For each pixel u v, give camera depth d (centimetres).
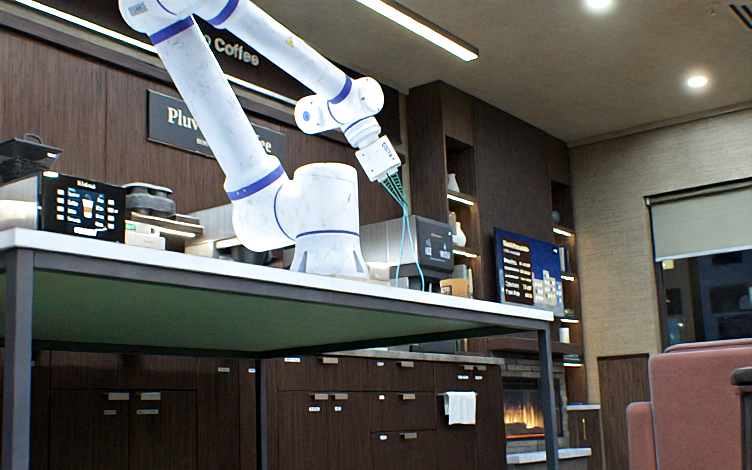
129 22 227.1
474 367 523.8
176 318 253.0
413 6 504.1
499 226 650.3
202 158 464.4
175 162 449.5
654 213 724.3
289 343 340.7
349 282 216.9
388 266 516.8
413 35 541.7
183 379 351.8
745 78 633.6
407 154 619.8
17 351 147.9
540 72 607.6
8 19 382.0
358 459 429.7
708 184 694.2
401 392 464.2
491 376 537.8
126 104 429.9
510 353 636.3
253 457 375.8
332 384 421.8
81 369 316.2
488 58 580.6
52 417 304.9
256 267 192.7
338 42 547.4
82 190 337.2
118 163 421.6
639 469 401.5
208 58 228.8
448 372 501.4
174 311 238.3
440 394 488.5
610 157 742.2
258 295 194.6
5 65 381.5
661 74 619.9
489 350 614.5
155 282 172.6
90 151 410.0
